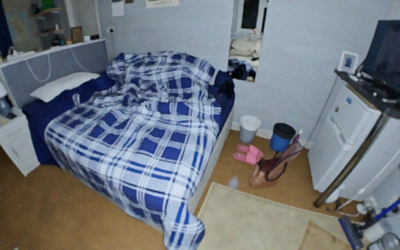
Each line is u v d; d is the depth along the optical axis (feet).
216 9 4.431
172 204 1.966
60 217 2.987
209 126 3.216
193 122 3.162
